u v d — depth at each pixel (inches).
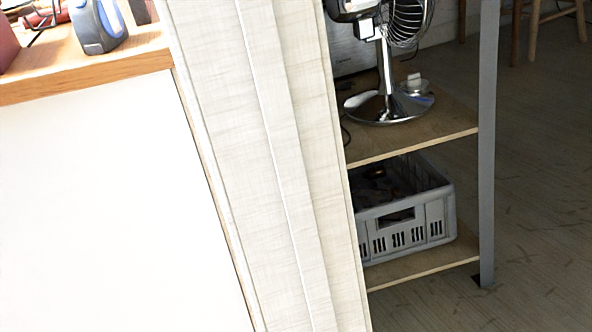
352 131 43.38
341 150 24.26
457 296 48.07
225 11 19.84
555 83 81.15
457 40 105.83
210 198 29.17
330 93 22.74
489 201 43.76
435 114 43.18
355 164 39.04
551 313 45.01
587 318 44.14
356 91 50.57
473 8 105.08
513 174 62.78
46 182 26.51
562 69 84.86
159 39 25.37
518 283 48.26
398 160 57.75
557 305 45.61
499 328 44.48
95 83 24.31
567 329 43.51
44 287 29.32
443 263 46.52
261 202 24.28
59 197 27.04
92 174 26.86
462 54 98.85
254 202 24.19
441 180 47.35
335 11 39.70
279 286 26.98
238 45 20.55
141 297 31.23
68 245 28.46
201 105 21.34
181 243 30.12
